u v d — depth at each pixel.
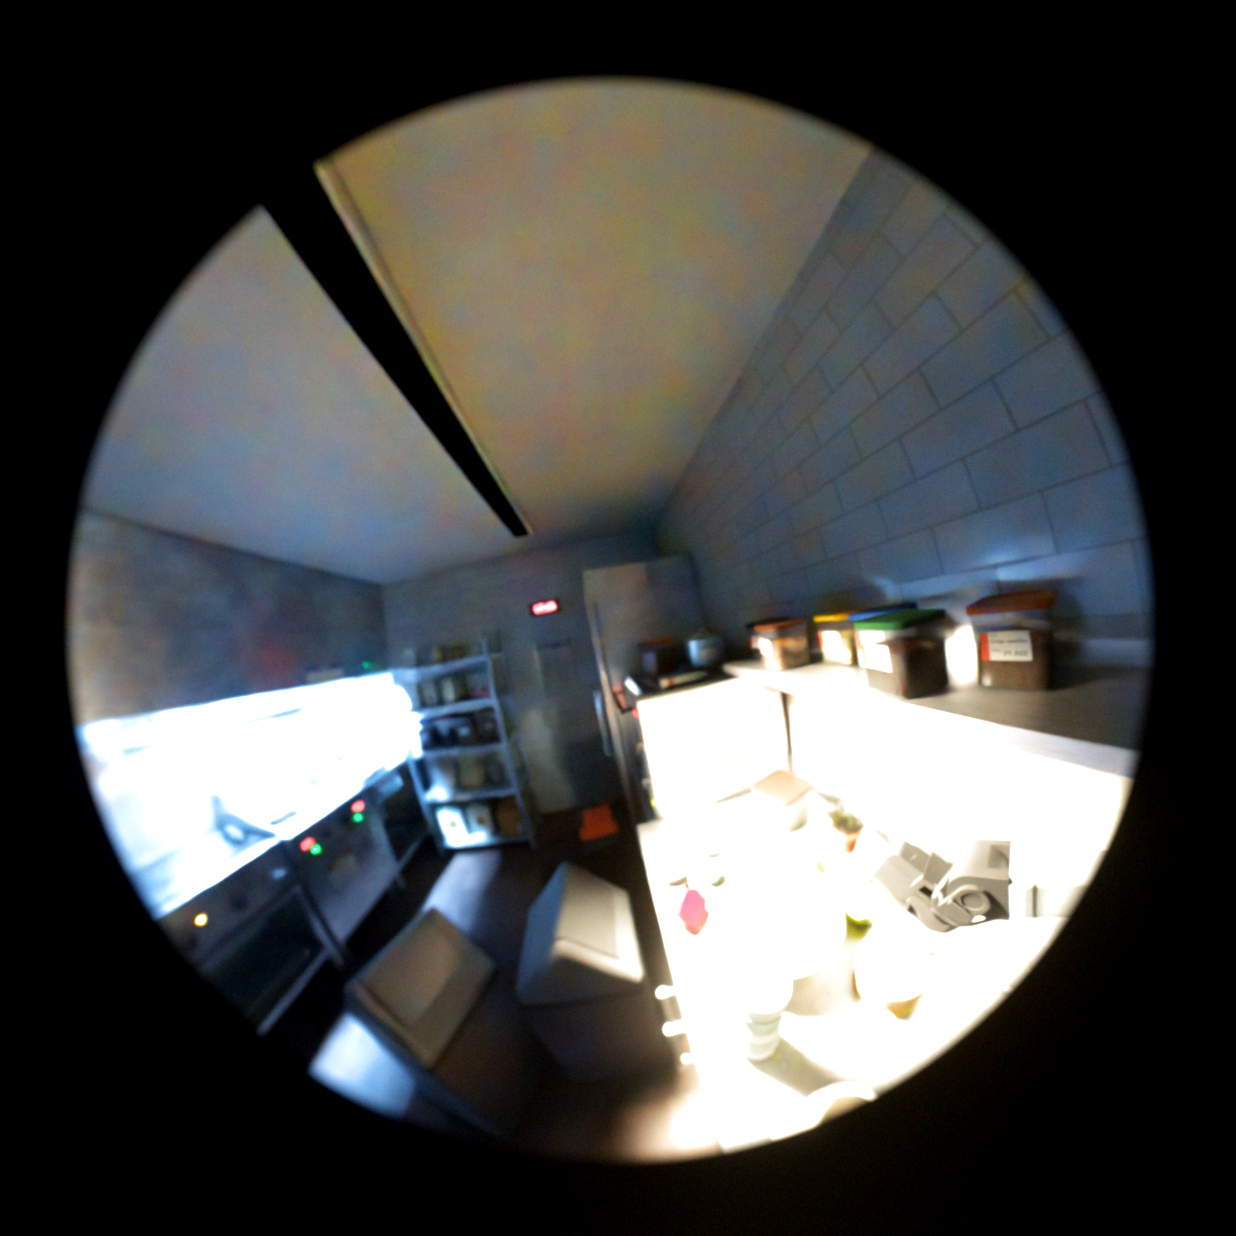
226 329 0.235
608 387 0.824
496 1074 0.350
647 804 1.140
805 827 0.672
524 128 0.147
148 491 0.396
